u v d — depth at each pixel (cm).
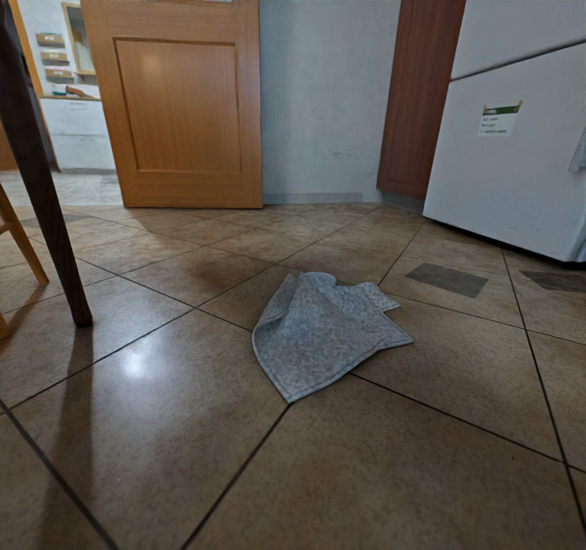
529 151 95.0
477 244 117.2
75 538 26.4
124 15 134.2
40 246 102.3
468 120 117.3
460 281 82.3
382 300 69.7
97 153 361.7
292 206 188.2
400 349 53.0
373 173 204.8
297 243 112.6
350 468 32.8
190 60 143.4
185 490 30.3
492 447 35.6
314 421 38.5
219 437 36.0
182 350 51.4
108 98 146.8
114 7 132.8
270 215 160.4
